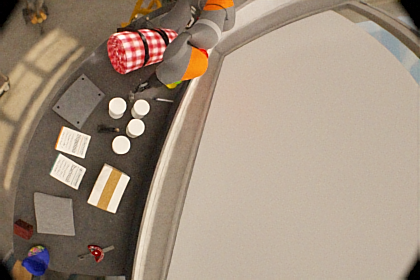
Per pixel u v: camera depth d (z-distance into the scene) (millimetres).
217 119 625
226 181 434
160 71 408
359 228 116
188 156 625
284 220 251
